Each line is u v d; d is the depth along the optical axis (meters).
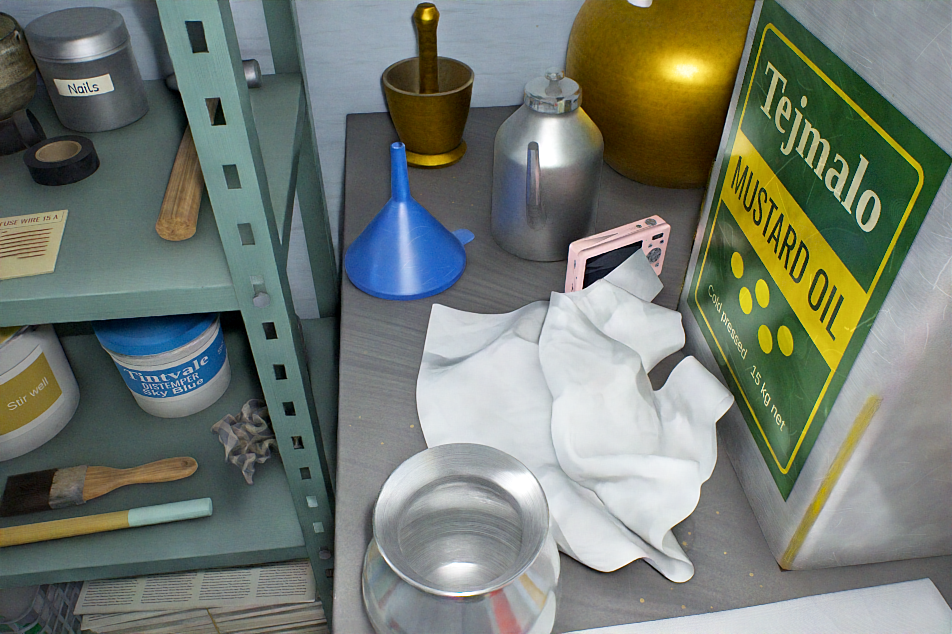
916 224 0.326
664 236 0.672
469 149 0.877
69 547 0.862
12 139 0.729
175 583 1.065
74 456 0.957
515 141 0.662
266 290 0.605
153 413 1.003
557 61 0.934
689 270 0.594
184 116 0.809
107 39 0.737
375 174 0.836
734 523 0.510
